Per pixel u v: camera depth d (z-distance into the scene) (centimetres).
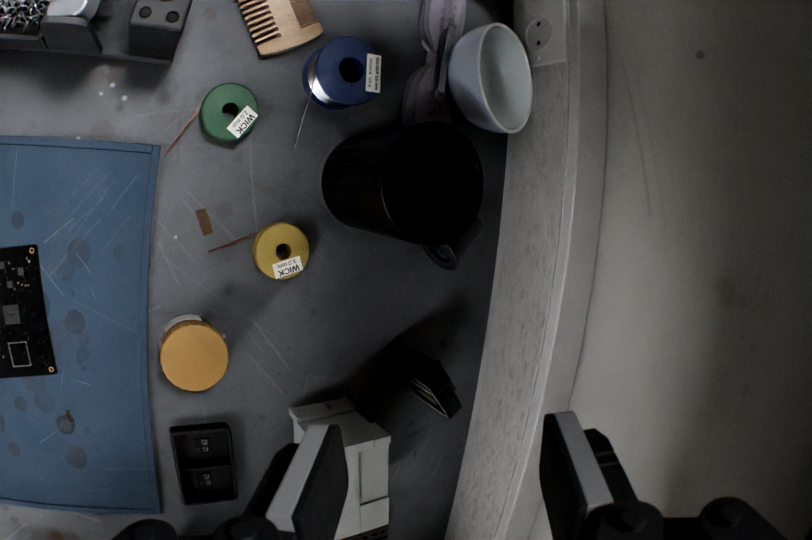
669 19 31.5
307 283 36.7
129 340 30.0
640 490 33.3
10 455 25.1
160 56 27.3
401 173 38.2
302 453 9.5
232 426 35.1
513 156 43.4
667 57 32.5
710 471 27.4
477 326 46.1
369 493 33.4
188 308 32.3
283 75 33.1
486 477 44.3
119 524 30.6
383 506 34.1
